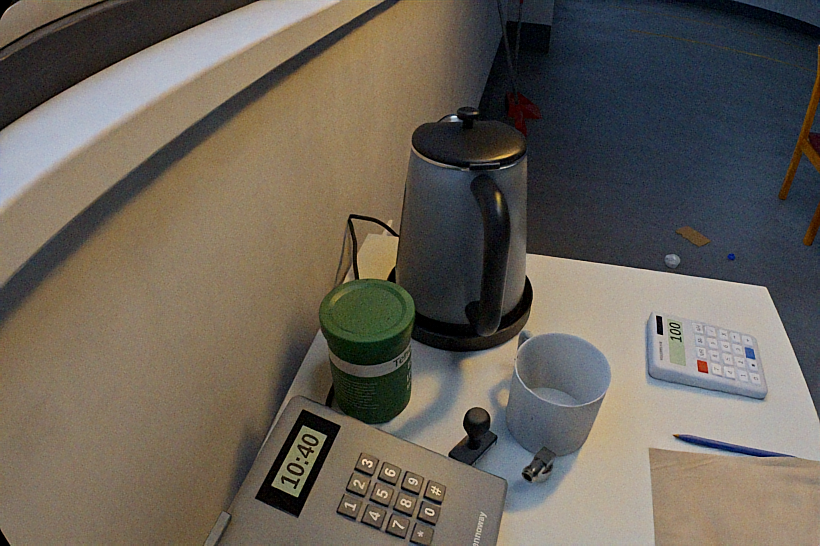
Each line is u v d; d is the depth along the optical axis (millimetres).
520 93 3600
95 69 319
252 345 489
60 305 244
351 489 391
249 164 436
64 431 251
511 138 517
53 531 235
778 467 454
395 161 978
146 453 332
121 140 244
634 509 434
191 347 382
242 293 457
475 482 430
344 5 525
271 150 473
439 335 578
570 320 634
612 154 2835
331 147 630
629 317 639
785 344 599
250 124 426
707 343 580
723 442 479
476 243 525
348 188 721
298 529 358
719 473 457
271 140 470
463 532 394
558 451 473
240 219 435
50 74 278
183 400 377
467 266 538
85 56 306
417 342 600
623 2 7819
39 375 231
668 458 475
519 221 541
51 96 284
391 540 373
